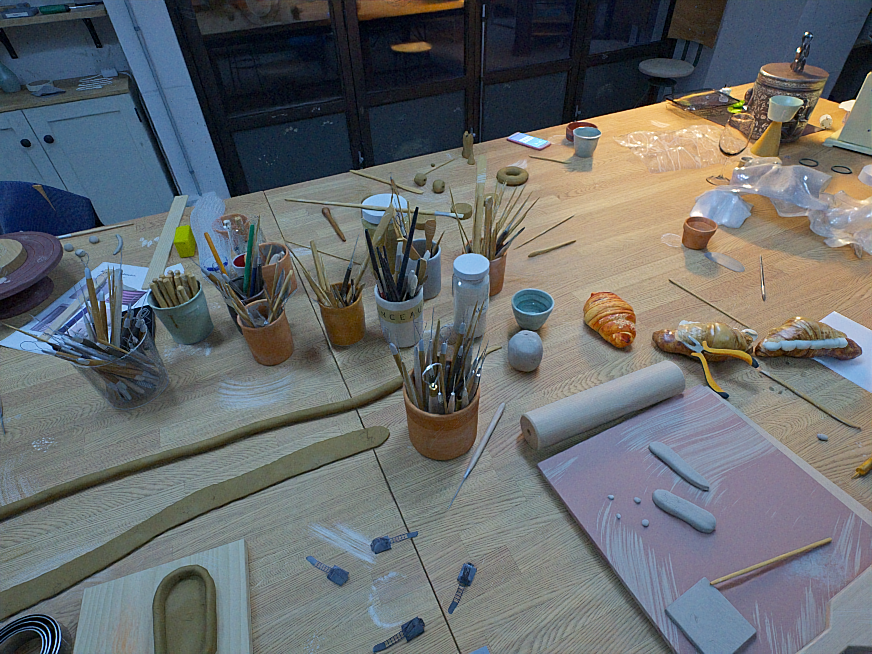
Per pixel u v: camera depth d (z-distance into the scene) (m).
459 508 0.765
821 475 0.774
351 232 1.367
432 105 2.887
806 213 1.237
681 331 0.964
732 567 0.669
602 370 0.964
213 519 0.764
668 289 1.140
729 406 0.878
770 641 0.604
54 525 0.765
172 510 0.771
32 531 0.759
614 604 0.658
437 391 0.760
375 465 0.825
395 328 0.984
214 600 0.652
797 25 2.820
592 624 0.642
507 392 0.931
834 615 0.610
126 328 0.894
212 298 1.170
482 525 0.744
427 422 0.760
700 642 0.599
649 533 0.706
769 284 1.141
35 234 1.226
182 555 0.725
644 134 1.795
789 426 0.855
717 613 0.621
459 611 0.658
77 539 0.748
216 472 0.825
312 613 0.662
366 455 0.840
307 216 1.440
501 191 1.111
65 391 0.969
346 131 2.771
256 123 2.535
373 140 2.868
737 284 1.145
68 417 0.921
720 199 1.349
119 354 0.850
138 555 0.727
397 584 0.685
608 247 1.273
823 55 3.057
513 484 0.791
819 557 0.674
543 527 0.738
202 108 2.389
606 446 0.814
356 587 0.684
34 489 0.813
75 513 0.779
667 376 0.867
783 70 1.624
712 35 2.921
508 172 1.569
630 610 0.652
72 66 2.204
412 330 0.996
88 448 0.869
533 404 0.908
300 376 0.978
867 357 0.965
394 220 1.054
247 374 0.986
